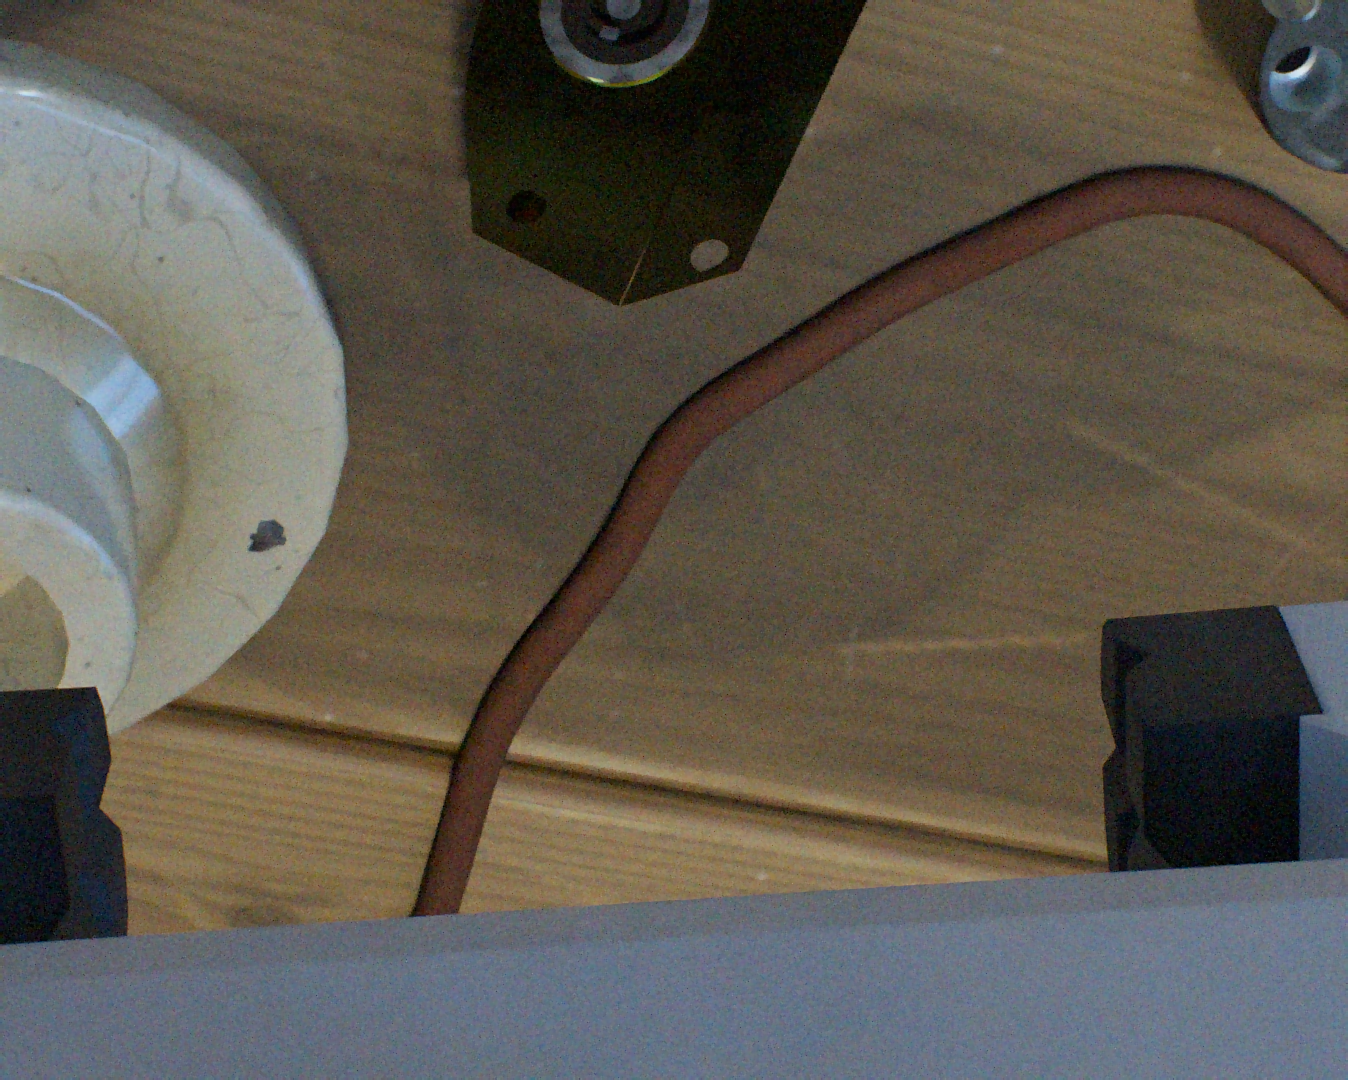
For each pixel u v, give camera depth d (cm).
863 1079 14.0
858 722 47.9
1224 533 47.3
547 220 40.0
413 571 44.8
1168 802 19.0
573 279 40.5
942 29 41.6
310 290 40.8
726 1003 14.6
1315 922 14.9
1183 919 15.0
